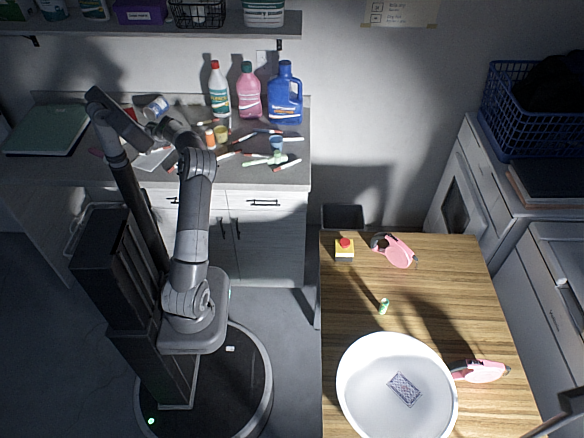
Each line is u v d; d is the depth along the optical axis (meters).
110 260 0.933
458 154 1.981
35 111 1.863
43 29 1.515
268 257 2.022
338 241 1.494
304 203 1.721
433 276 1.454
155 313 1.216
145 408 1.629
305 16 1.668
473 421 1.127
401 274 1.460
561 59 1.530
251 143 1.777
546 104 1.514
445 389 1.085
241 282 2.205
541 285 1.385
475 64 1.801
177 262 1.127
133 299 1.060
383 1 1.612
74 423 1.833
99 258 0.936
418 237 1.578
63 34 1.513
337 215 2.425
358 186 2.387
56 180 1.616
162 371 1.349
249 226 1.845
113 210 1.040
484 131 1.796
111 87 1.942
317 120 2.048
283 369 2.002
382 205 2.503
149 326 1.161
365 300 1.387
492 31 1.691
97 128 0.902
